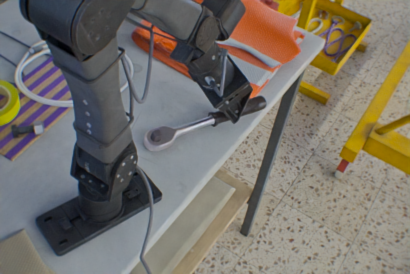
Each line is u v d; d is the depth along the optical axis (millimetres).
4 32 1053
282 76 1071
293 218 1836
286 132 2133
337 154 2084
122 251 744
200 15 684
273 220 1819
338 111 2268
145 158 870
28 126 855
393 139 1874
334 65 2186
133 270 1371
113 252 741
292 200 1892
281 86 1048
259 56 1069
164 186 835
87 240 744
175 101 976
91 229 750
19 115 894
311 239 1784
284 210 1855
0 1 2510
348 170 2031
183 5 629
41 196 790
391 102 2361
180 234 1468
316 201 1903
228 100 860
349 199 1930
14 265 698
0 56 1001
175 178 849
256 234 1769
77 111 625
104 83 556
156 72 1027
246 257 1702
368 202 1931
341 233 1817
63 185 810
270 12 1154
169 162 871
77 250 735
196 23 687
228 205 1567
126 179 719
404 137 1890
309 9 2045
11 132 865
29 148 852
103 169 679
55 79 969
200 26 691
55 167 832
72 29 463
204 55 778
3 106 904
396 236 1838
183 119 946
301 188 1937
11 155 832
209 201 1561
